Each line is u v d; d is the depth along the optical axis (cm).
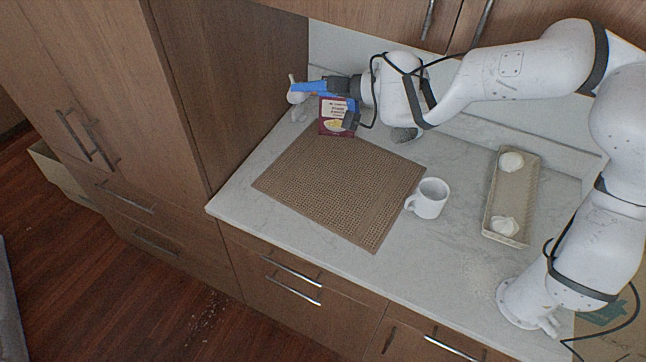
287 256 110.1
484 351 94.2
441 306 89.7
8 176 223.7
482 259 98.1
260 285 140.8
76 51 82.6
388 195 110.0
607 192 57.0
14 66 102.3
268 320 175.7
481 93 58.2
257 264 126.2
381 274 94.3
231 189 109.6
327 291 115.2
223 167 107.5
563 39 50.8
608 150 50.5
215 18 81.3
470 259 97.9
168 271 189.3
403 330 109.9
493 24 67.5
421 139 126.1
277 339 170.5
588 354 160.5
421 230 103.1
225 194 108.4
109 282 184.6
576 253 57.8
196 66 81.4
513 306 86.8
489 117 118.2
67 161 139.8
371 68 75.9
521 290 82.9
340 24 81.3
